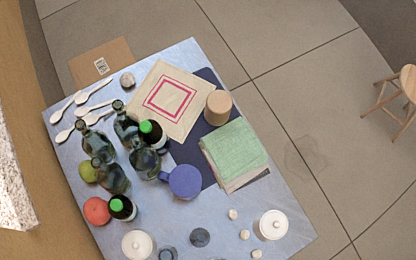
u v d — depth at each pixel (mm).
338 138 1972
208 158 981
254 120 1976
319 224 1777
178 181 870
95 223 853
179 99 1058
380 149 1965
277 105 2021
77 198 929
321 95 2069
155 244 885
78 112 1018
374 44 2260
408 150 1977
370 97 2096
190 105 1053
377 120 2038
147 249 835
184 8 2239
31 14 1808
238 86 2051
